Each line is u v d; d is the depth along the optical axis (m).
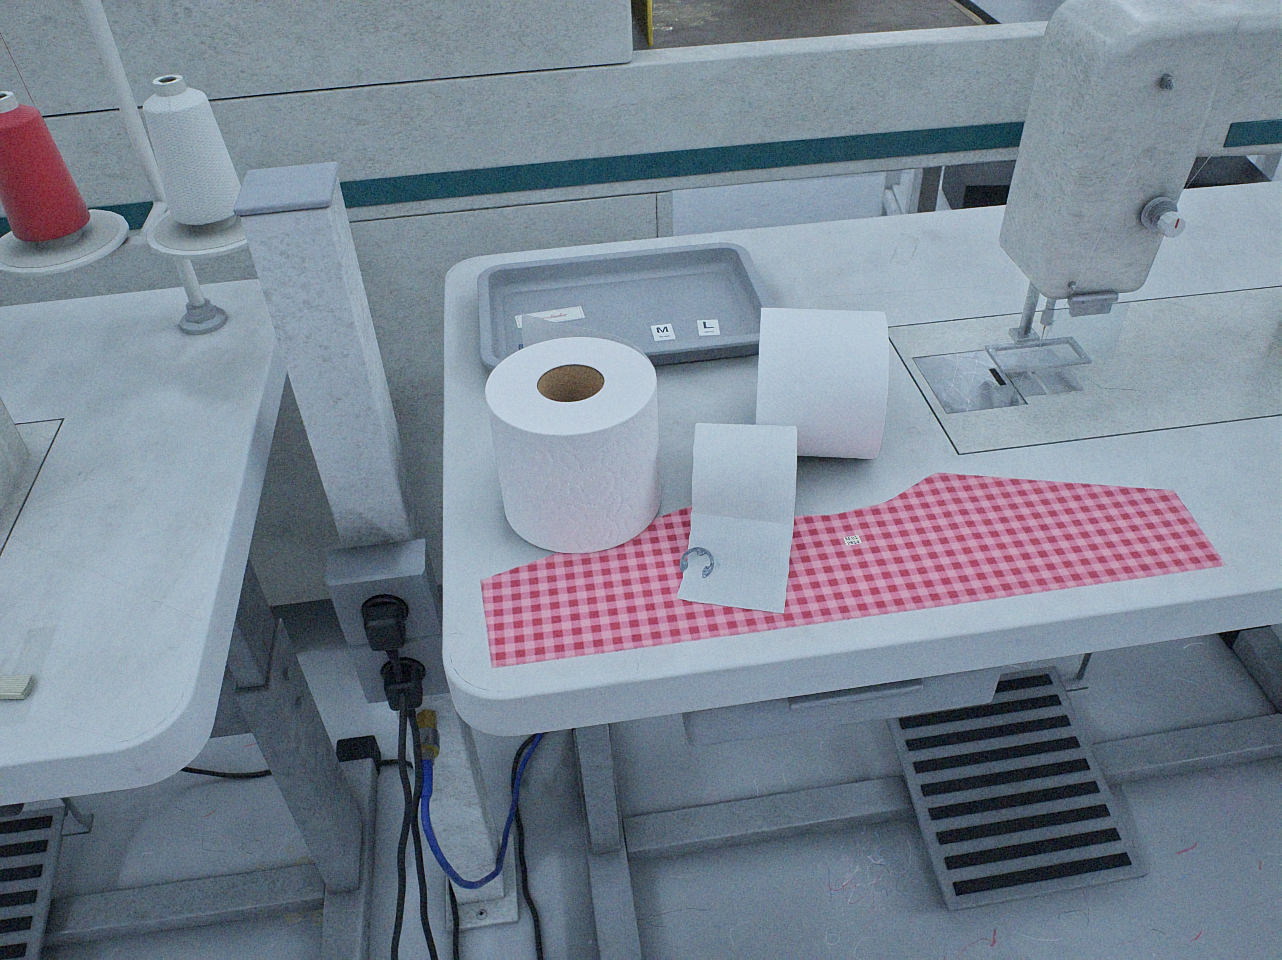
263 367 0.875
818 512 0.716
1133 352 0.854
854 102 1.163
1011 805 1.308
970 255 0.986
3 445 0.754
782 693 0.640
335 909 1.247
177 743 0.605
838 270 0.971
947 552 0.680
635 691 0.617
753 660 0.618
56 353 0.903
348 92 1.072
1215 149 0.676
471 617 0.651
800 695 0.645
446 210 1.174
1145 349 0.857
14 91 1.018
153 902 1.263
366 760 1.410
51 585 0.683
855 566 0.673
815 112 1.164
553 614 0.649
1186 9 0.629
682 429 0.792
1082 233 0.699
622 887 1.260
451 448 0.782
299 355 0.746
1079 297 0.727
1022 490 0.725
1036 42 1.148
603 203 1.198
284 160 1.108
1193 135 0.662
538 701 0.609
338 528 0.858
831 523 0.705
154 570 0.691
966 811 1.304
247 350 0.896
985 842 1.280
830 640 0.628
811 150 1.191
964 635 0.631
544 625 0.642
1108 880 1.249
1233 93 0.650
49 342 0.917
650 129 1.148
